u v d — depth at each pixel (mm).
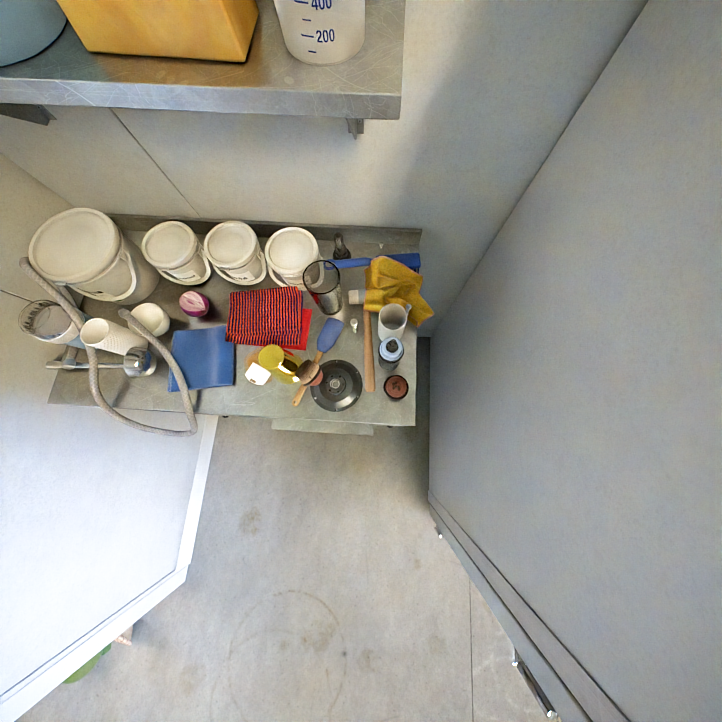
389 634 1330
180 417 1289
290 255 710
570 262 466
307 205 742
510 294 675
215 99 332
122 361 754
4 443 678
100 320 665
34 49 329
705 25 283
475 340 900
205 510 1462
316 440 1548
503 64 435
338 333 763
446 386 1235
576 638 408
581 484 415
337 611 1353
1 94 340
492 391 748
